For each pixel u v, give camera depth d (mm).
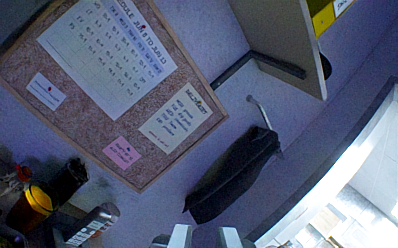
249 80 752
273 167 1006
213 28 615
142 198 771
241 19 609
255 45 654
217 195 799
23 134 501
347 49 950
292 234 1726
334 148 898
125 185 714
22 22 354
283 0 412
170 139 698
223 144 828
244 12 569
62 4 418
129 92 577
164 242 76
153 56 564
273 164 1013
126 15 491
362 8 886
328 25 440
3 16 314
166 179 780
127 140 634
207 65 658
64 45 457
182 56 599
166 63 587
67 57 471
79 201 662
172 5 539
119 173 670
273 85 813
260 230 847
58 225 461
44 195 425
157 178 739
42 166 559
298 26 433
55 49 451
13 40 406
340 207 4427
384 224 3591
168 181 789
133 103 595
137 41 530
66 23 439
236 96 757
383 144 2710
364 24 944
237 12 598
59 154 570
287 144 1019
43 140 533
